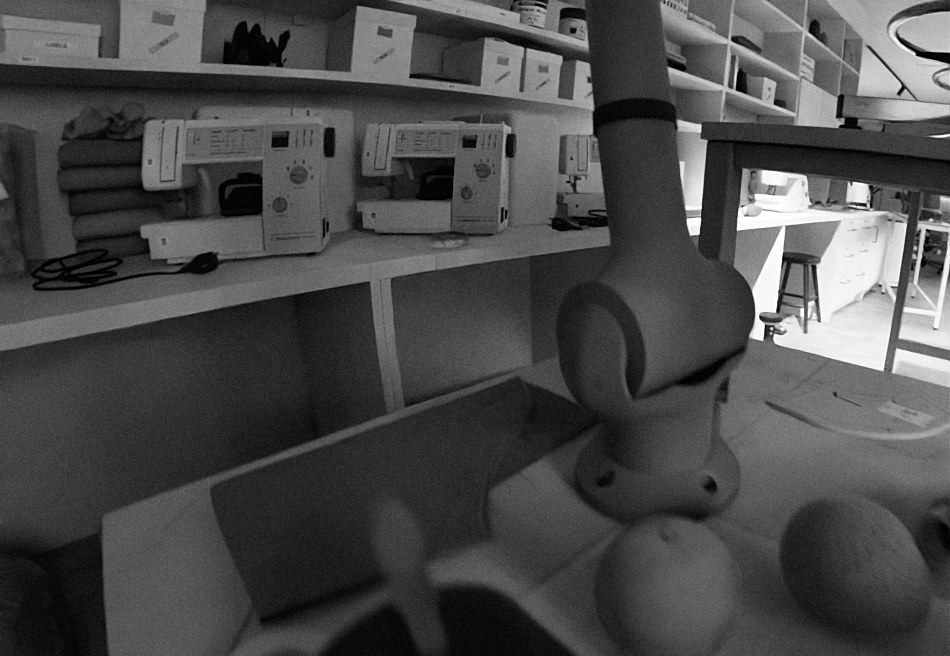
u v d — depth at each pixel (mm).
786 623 207
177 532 162
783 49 3195
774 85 2960
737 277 313
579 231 1374
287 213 752
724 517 283
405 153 1068
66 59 422
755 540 264
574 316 245
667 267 261
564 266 1878
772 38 3215
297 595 153
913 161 546
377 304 824
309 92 1059
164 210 778
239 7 812
